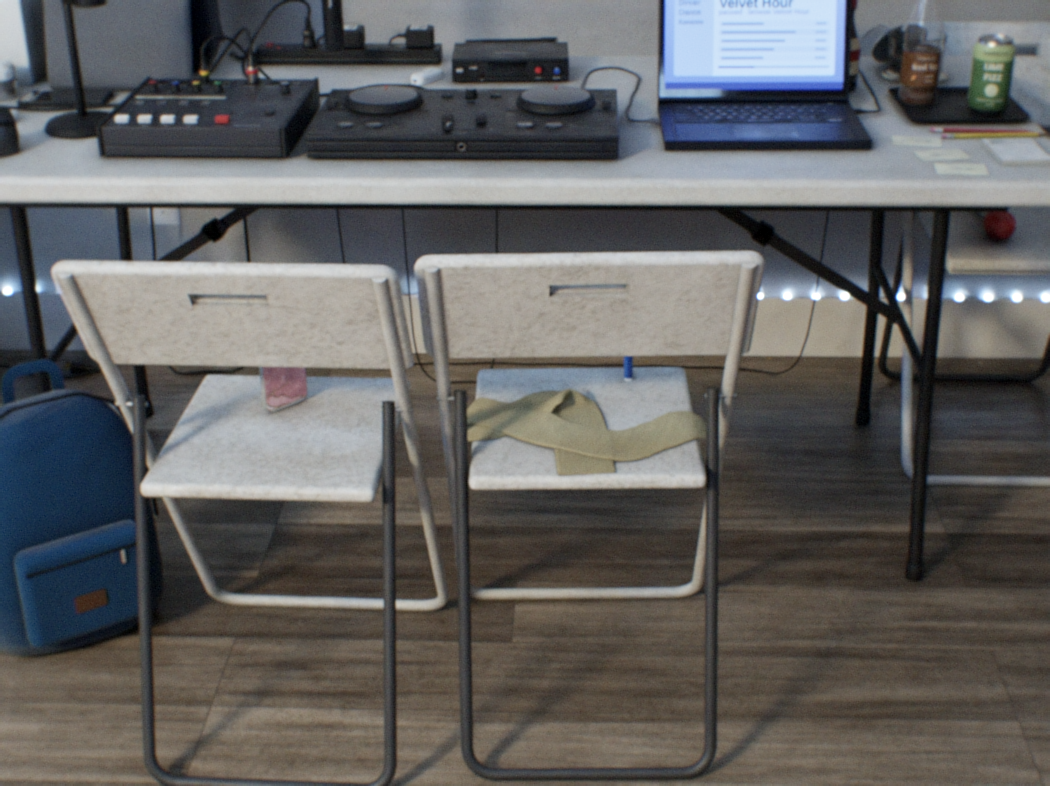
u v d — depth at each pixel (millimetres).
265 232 3433
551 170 2346
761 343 3482
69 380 3426
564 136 2363
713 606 2170
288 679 2442
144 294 1937
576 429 2211
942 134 2466
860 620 2568
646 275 1926
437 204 2391
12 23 2771
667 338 2033
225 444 2199
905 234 2981
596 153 2372
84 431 2399
